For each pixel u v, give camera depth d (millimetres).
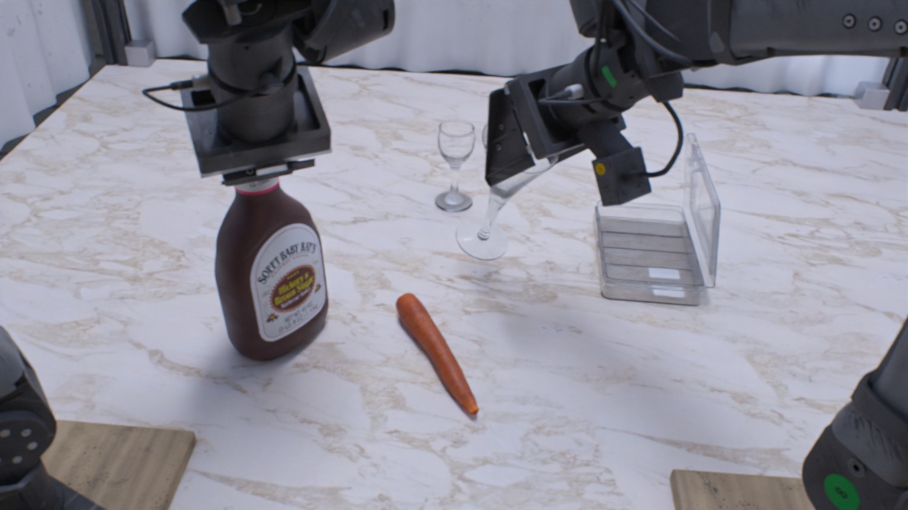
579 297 864
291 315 750
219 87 515
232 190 1027
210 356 772
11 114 1113
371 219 980
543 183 1064
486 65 1359
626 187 646
